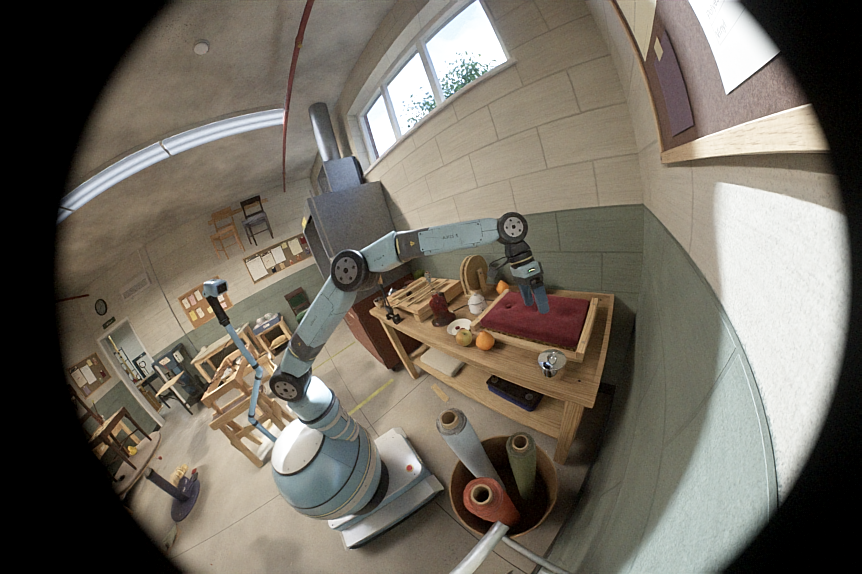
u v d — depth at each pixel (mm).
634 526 82
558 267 940
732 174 64
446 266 1557
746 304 60
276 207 2891
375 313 1382
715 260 111
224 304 2284
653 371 293
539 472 651
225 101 674
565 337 587
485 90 722
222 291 495
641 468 161
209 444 946
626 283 720
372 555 423
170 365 1263
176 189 990
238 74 552
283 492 362
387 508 616
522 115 694
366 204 1559
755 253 51
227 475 690
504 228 461
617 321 813
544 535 430
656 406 214
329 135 1563
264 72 690
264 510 532
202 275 1975
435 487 719
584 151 614
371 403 1522
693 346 144
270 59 617
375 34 827
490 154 896
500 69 608
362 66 1072
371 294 1656
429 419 1271
